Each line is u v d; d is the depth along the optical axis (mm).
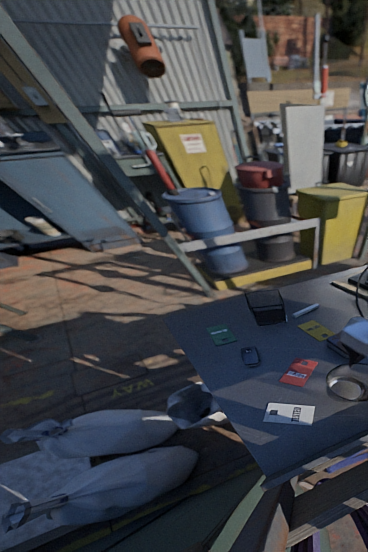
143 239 2417
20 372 1294
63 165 1609
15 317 1614
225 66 1743
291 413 327
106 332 1498
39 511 484
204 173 2059
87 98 1649
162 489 735
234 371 380
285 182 1345
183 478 850
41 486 807
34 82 1486
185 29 1549
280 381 363
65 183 1698
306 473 582
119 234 2169
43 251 2277
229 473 938
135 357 1348
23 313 1626
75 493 562
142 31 1362
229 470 945
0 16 534
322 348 410
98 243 2171
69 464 853
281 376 372
